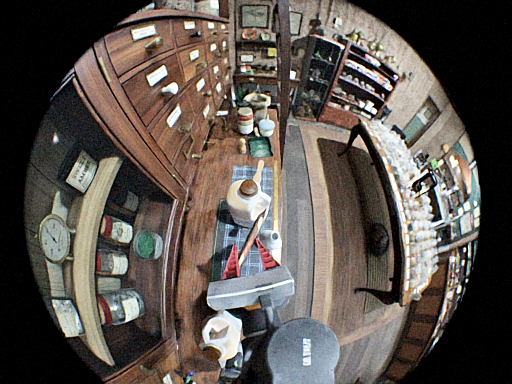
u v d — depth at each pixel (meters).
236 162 0.671
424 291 0.719
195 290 0.467
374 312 1.045
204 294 0.464
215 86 0.429
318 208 1.554
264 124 0.659
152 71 0.116
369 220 1.505
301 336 0.065
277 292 0.122
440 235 1.143
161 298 0.234
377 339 0.834
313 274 1.297
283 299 0.153
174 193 0.305
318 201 1.585
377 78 0.881
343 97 1.551
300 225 1.487
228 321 0.317
